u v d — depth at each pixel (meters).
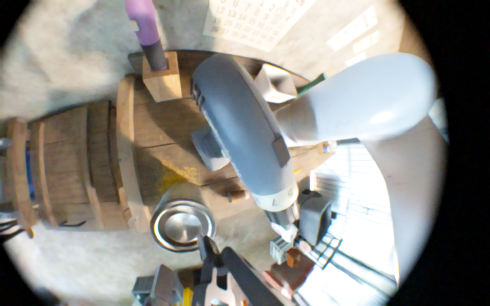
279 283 0.857
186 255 0.889
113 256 0.634
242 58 0.263
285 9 0.111
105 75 0.200
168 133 0.254
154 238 0.124
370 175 0.668
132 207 0.194
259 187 0.074
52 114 0.200
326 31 0.134
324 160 0.475
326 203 0.817
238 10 0.125
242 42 0.212
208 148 0.198
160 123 0.250
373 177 0.628
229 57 0.064
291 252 0.974
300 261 1.081
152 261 0.766
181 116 0.267
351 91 0.055
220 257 0.058
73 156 0.213
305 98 0.114
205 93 0.070
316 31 0.144
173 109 0.263
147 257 0.759
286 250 1.026
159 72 0.164
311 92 0.105
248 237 1.127
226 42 0.213
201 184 0.265
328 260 0.638
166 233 0.133
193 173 0.263
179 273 0.822
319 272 1.041
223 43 0.215
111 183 0.254
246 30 0.174
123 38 0.131
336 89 0.070
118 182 0.302
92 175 0.233
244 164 0.073
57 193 0.171
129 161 0.205
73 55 0.100
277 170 0.064
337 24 0.104
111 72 0.201
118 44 0.138
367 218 0.609
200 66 0.065
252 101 0.062
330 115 0.081
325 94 0.084
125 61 0.190
